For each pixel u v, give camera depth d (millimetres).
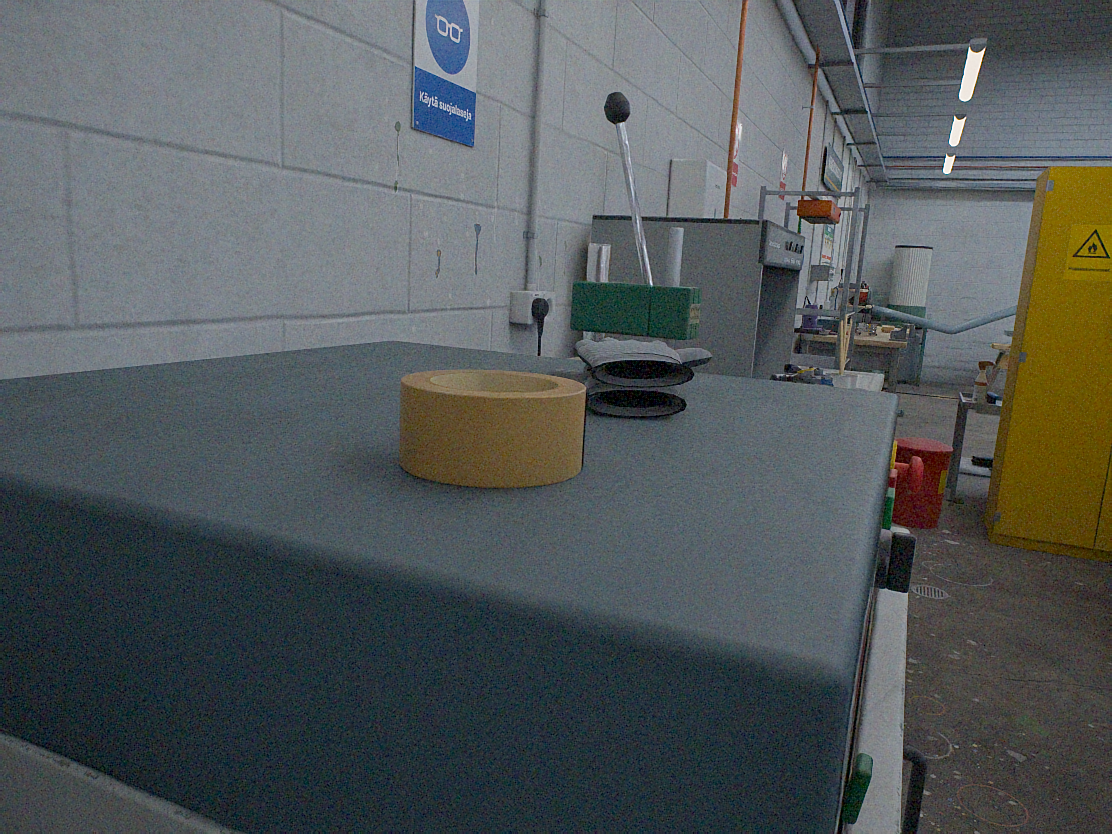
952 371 11080
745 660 263
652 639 275
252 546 344
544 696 295
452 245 1479
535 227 1738
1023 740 2360
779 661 260
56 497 392
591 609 288
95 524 382
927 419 8040
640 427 627
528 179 1725
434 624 310
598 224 1955
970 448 6687
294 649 341
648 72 2336
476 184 1530
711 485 465
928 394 9941
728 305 1857
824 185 6504
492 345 1668
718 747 270
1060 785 2153
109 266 859
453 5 1379
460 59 1419
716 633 273
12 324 774
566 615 288
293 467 452
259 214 1042
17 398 600
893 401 853
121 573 379
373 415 613
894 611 690
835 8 3960
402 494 413
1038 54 10176
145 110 875
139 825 401
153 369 776
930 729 2390
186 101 921
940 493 4359
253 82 1007
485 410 426
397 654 319
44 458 441
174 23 895
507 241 1672
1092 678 2769
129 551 375
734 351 1867
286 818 358
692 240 1869
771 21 3828
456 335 1531
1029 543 4118
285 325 1110
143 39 863
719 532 381
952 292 10943
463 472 433
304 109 1093
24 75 756
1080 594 3545
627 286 1250
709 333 1884
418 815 327
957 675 2735
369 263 1263
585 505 412
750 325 1844
